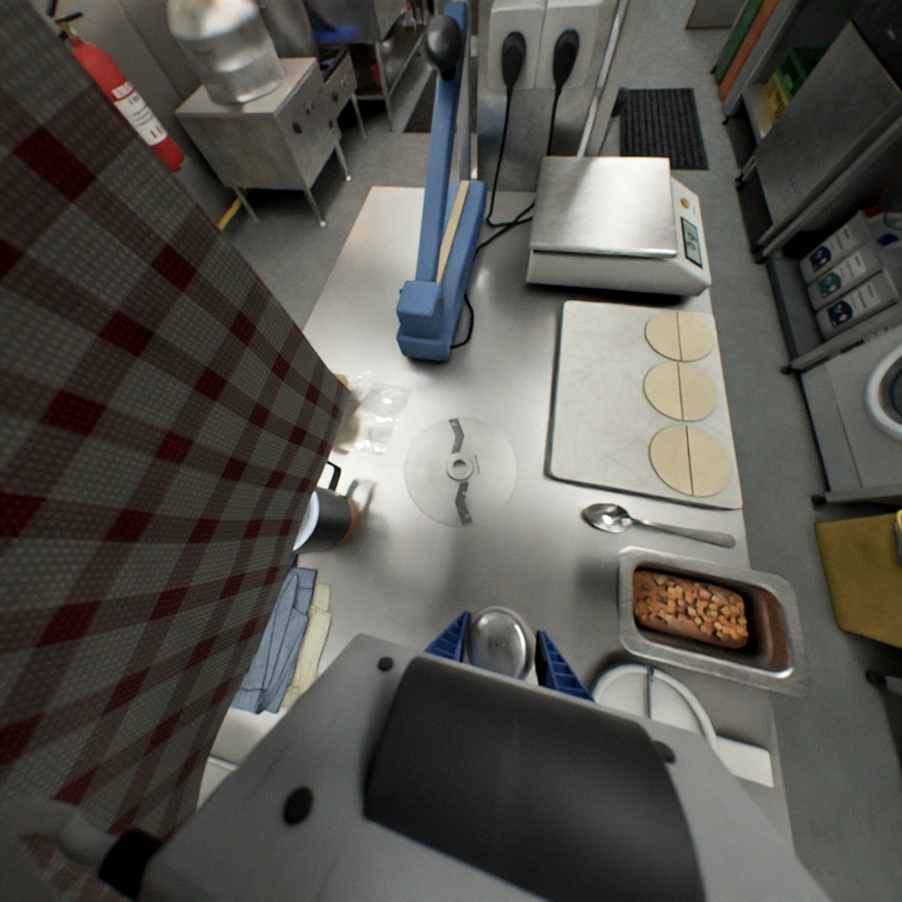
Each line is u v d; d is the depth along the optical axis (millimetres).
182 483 128
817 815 865
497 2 438
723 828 72
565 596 364
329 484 409
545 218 491
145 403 113
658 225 462
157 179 102
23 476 83
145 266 105
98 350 99
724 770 87
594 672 334
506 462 429
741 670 275
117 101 1355
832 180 1319
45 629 92
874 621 928
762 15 1967
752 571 304
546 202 506
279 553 200
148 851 68
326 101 1893
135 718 125
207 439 139
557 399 448
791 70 1742
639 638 290
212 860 53
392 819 62
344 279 612
